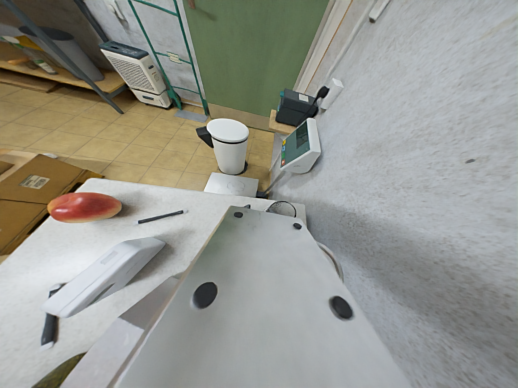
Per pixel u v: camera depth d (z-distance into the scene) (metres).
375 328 0.193
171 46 1.125
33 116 1.110
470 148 0.145
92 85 1.068
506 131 0.126
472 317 0.122
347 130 0.352
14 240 0.650
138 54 1.057
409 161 0.198
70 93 1.316
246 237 0.053
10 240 0.641
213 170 1.285
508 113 0.128
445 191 0.156
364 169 0.273
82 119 1.208
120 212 0.257
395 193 0.207
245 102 1.387
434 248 0.155
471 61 0.159
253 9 0.787
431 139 0.179
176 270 0.235
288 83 1.182
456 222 0.143
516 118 0.123
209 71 1.121
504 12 0.143
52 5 0.953
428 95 0.194
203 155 1.344
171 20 0.978
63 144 1.058
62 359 0.165
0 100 1.108
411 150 0.199
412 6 0.249
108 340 0.121
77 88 1.368
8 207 0.619
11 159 0.637
